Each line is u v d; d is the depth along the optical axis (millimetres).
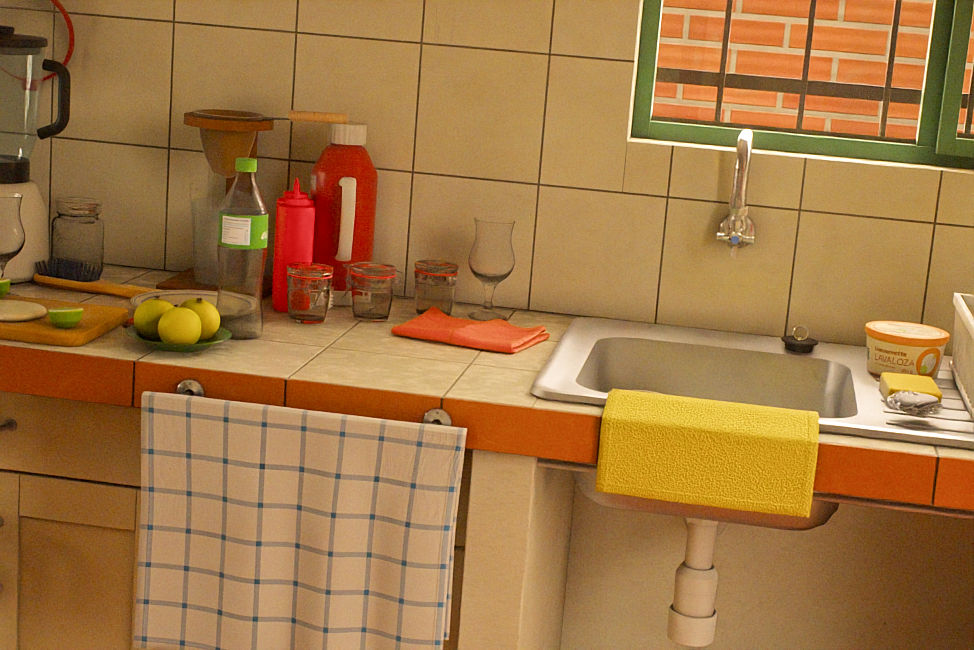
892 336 2360
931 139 2593
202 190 2746
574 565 2770
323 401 2143
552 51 2607
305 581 2138
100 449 2314
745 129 2648
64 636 2387
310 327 2453
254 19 2677
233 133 2576
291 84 2687
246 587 2145
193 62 2707
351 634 2144
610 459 2087
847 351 2547
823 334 2620
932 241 2566
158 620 2185
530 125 2635
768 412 2102
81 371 2192
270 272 2753
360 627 2144
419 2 2627
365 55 2658
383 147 2681
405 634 2123
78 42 2733
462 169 2666
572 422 2093
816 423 2080
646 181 2620
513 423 2106
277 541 2134
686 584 2392
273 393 2153
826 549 2693
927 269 2574
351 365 2246
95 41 2728
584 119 2618
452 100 2648
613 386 2553
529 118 2633
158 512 2155
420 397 2120
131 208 2772
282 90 2691
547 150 2637
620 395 2129
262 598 2148
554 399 2143
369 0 2640
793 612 2722
